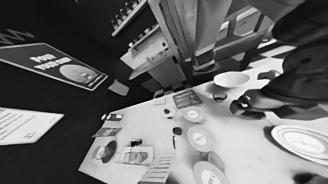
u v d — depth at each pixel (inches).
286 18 3.58
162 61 46.85
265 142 7.88
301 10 3.12
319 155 6.00
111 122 27.89
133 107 26.74
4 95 17.18
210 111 12.65
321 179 5.12
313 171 5.89
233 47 16.96
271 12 3.79
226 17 13.96
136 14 39.46
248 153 7.98
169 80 65.15
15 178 14.27
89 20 42.17
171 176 9.90
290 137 7.18
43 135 18.71
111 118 22.95
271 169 6.79
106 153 16.73
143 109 22.85
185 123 13.50
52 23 33.27
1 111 15.89
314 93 3.63
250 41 15.60
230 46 16.80
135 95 56.98
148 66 53.32
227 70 26.94
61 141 20.42
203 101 14.48
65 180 18.21
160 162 10.29
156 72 55.88
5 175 13.77
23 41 23.60
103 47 53.63
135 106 26.48
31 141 16.93
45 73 23.81
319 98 3.76
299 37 3.62
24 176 14.95
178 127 12.75
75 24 43.28
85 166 19.65
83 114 26.89
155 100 21.46
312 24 3.07
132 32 48.10
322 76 3.01
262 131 8.45
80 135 23.82
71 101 25.96
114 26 42.55
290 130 7.39
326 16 2.75
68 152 20.48
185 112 10.14
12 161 14.74
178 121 14.45
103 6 37.90
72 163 20.16
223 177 5.31
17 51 21.41
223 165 8.09
